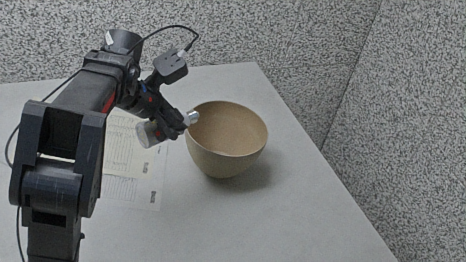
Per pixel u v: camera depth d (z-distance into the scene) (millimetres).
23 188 583
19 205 601
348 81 2041
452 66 1567
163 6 1514
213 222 1138
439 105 1630
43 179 586
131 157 1228
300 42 1799
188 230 1111
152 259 1044
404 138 1785
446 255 1676
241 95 1477
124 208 1120
